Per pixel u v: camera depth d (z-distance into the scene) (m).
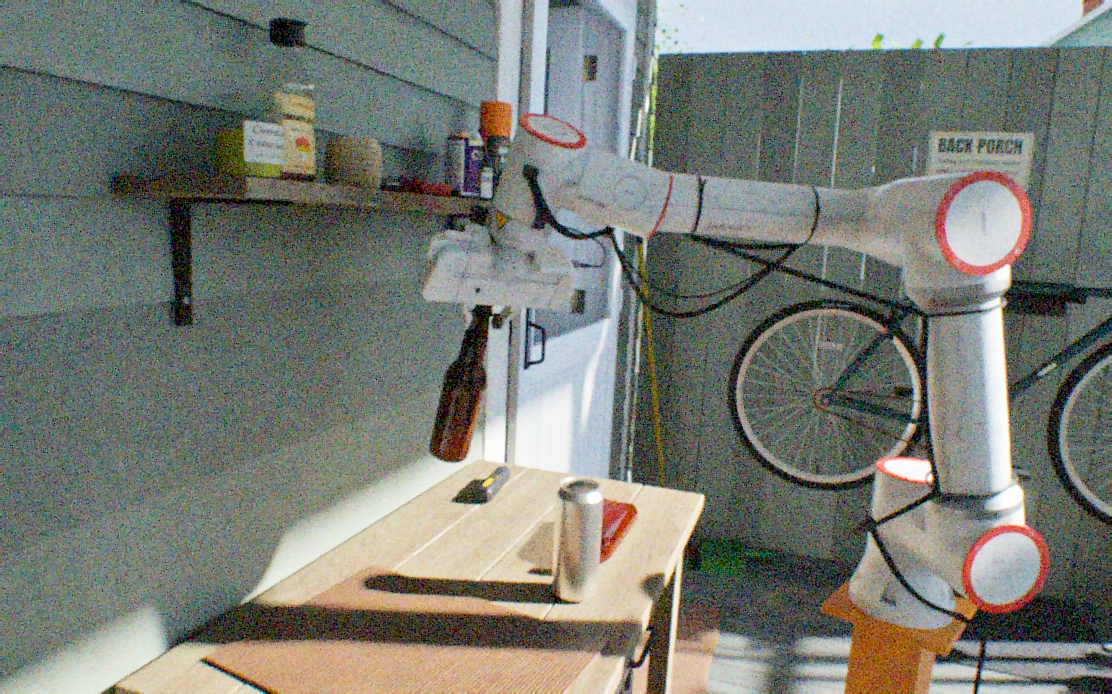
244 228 0.963
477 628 0.957
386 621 0.962
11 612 0.707
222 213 0.926
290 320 1.065
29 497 0.715
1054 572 2.696
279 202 0.790
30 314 0.696
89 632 0.797
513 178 0.829
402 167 1.307
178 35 0.831
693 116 2.949
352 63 1.146
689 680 2.112
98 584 0.797
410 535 1.246
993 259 0.822
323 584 1.061
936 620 1.033
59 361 0.735
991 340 0.854
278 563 1.086
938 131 2.652
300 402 1.102
